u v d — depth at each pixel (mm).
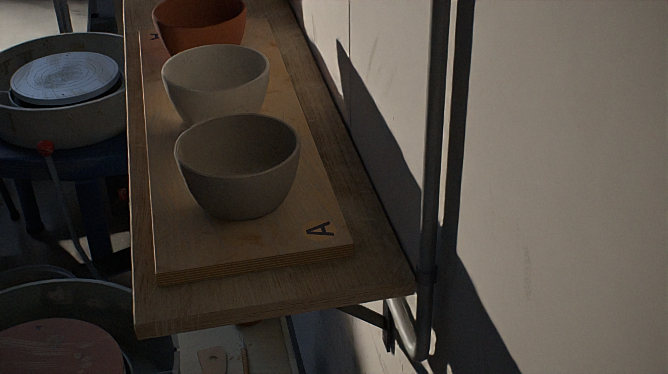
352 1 972
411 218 843
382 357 1086
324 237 874
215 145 955
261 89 1037
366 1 904
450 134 684
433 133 682
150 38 1292
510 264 591
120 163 2304
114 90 2439
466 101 635
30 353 1498
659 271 400
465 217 675
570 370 516
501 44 552
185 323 813
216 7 1265
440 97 664
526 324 577
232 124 955
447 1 621
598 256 459
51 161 2117
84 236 2649
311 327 1798
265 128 953
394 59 824
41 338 1528
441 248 754
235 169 956
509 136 561
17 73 2435
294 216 906
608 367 466
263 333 1710
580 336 495
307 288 837
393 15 805
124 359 1553
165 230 890
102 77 2403
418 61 744
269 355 1659
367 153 1005
